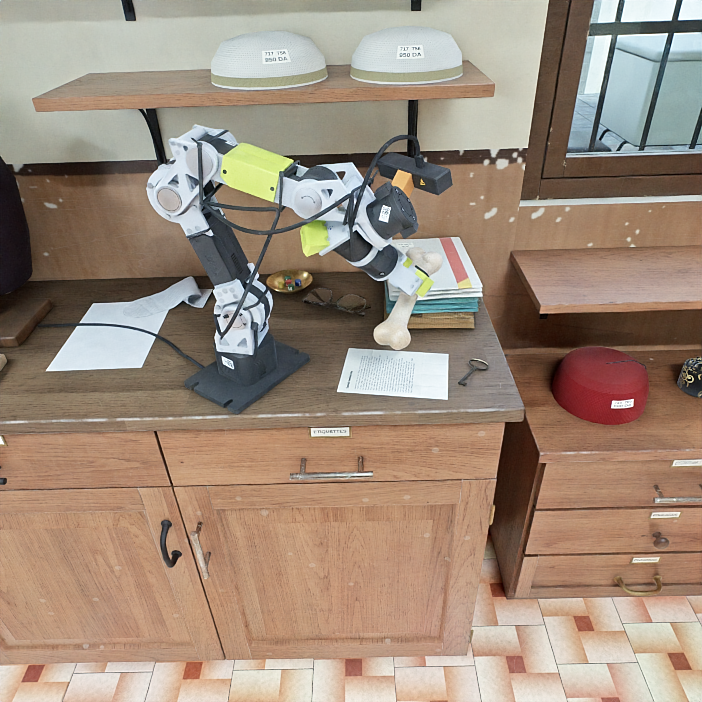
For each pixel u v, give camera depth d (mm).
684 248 1229
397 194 736
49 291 1239
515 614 1499
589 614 1492
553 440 1153
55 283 1269
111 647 1307
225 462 960
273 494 1007
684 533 1294
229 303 869
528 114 1087
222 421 886
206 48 1020
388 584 1167
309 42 887
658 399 1248
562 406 1234
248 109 1079
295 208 738
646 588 1418
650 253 1214
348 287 1213
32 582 1158
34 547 1092
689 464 1165
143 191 1169
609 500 1229
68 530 1063
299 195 725
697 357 1283
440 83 854
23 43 1014
